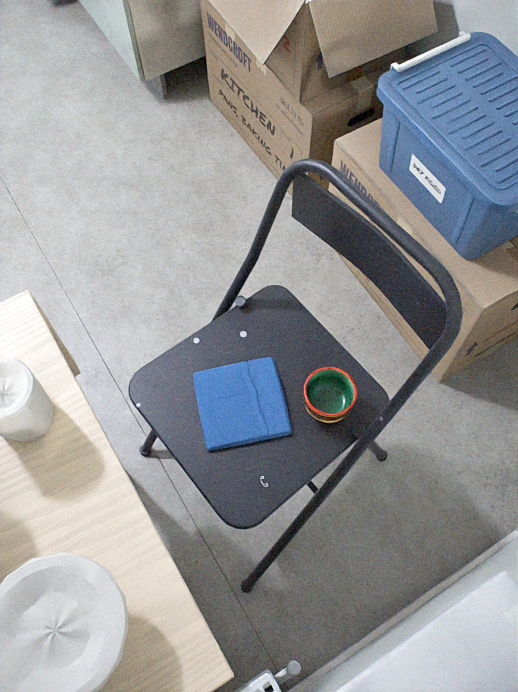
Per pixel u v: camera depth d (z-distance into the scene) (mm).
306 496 1550
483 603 604
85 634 693
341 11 1392
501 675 577
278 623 1425
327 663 1361
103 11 2005
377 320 1764
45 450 844
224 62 1883
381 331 1749
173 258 1859
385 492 1553
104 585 700
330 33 1399
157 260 1856
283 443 1137
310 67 1517
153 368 1203
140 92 2158
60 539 793
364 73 1636
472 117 1261
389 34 1452
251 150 2041
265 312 1256
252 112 1893
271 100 1742
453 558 1484
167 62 2029
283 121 1745
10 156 2035
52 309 1786
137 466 1585
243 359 1211
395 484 1562
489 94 1289
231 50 1802
